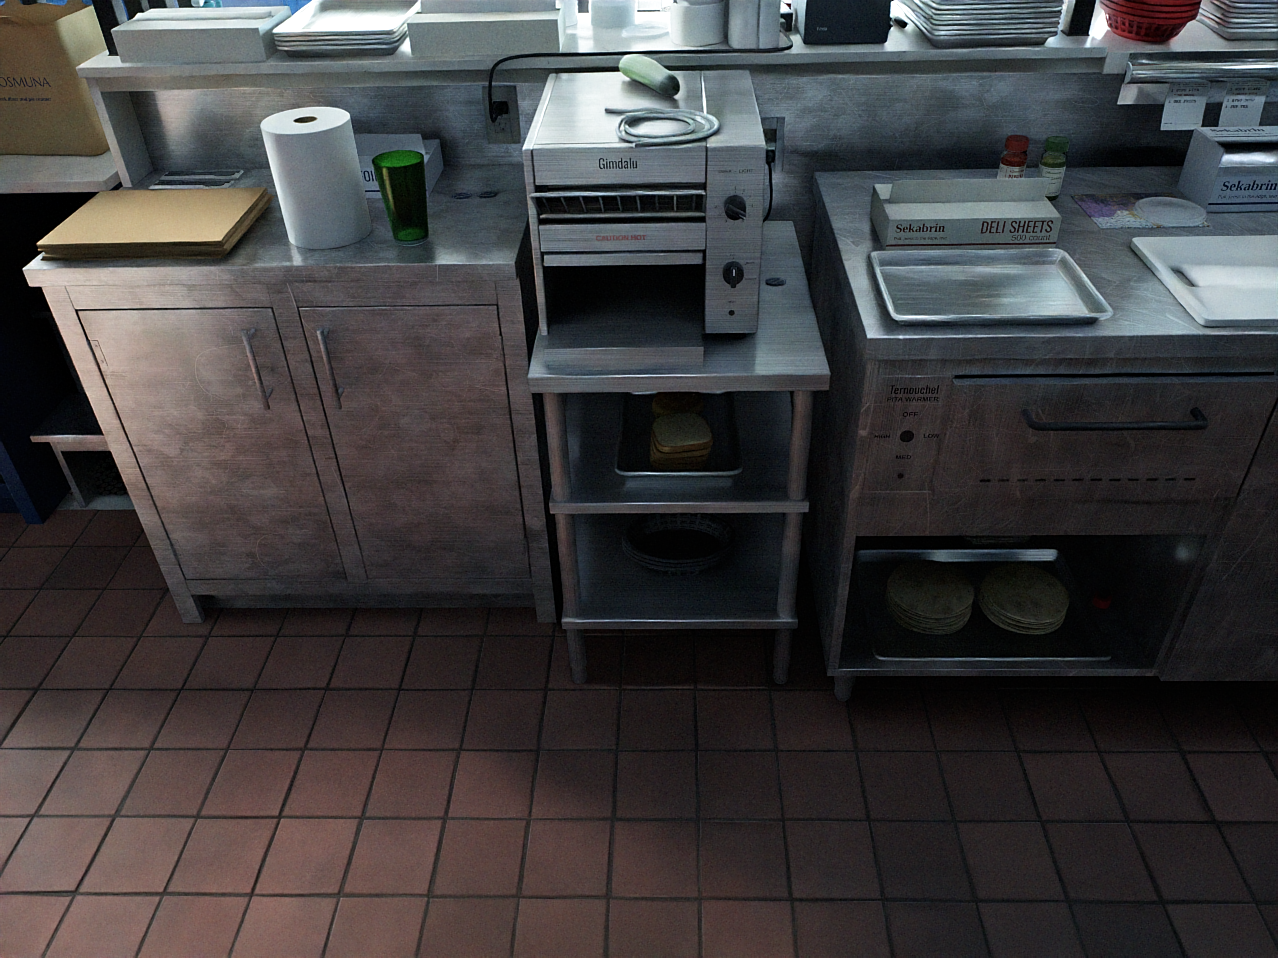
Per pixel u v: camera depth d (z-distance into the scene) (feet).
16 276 8.263
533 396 6.331
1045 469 5.320
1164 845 5.884
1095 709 6.705
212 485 6.772
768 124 6.732
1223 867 5.762
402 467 6.644
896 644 6.550
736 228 5.173
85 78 6.896
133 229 5.884
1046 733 6.557
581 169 5.005
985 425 5.160
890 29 6.475
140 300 5.942
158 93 6.720
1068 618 6.701
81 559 8.213
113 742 6.689
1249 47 6.059
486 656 7.233
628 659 7.173
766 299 6.050
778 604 6.528
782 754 6.477
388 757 6.533
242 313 5.978
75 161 7.008
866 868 5.812
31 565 8.166
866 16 6.114
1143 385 4.996
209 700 6.963
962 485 5.396
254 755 6.572
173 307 5.965
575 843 5.992
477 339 6.048
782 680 6.918
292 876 5.863
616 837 6.021
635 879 5.797
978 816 6.073
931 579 6.732
